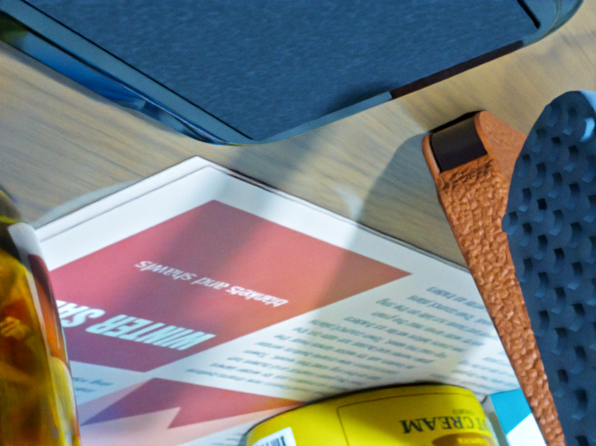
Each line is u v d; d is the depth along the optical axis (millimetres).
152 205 229
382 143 226
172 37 143
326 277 289
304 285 292
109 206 227
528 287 108
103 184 219
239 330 316
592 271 94
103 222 232
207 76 154
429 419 403
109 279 262
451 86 209
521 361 186
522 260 109
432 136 218
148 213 232
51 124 194
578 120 102
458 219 202
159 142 207
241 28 144
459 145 211
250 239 256
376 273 293
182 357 330
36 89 183
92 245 242
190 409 388
